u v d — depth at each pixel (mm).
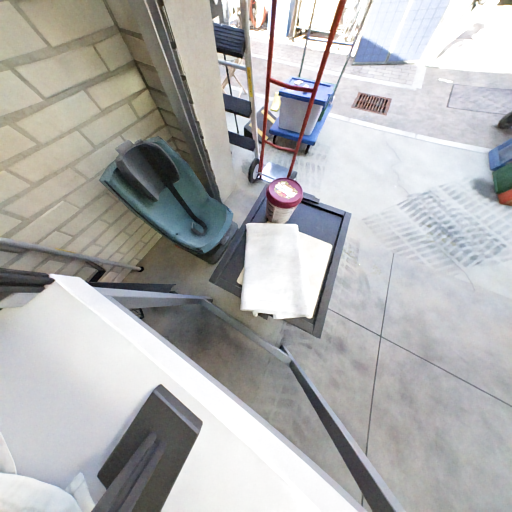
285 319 355
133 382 141
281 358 583
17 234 493
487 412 690
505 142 1313
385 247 1015
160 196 731
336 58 2255
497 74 1938
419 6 1908
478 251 1003
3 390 140
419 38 2022
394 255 988
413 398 701
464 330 814
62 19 414
